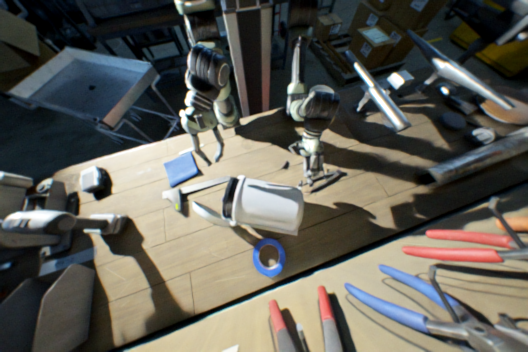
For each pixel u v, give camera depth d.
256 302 0.382
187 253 0.541
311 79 2.139
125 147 1.777
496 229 0.318
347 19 2.730
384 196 0.600
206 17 0.552
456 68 0.662
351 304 0.253
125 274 0.521
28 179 0.524
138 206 0.614
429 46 0.730
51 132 1.899
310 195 0.610
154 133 1.845
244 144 0.716
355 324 0.212
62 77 1.239
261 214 0.445
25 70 1.694
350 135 0.718
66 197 0.615
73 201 0.615
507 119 0.690
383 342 0.175
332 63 2.071
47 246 0.536
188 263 0.529
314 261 0.520
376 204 0.589
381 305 0.199
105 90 1.161
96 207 0.617
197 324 0.379
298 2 0.567
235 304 0.494
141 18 1.335
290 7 0.580
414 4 1.558
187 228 0.575
